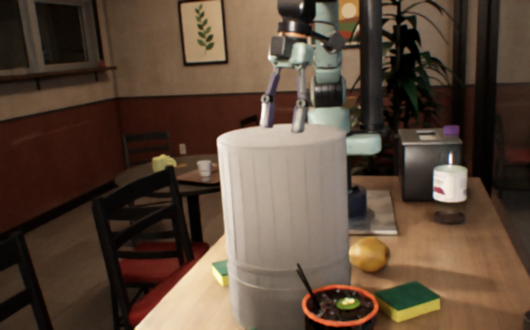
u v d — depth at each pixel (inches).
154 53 206.09
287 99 194.49
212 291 32.69
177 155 214.77
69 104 186.51
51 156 177.25
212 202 186.10
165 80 207.66
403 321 27.79
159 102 210.99
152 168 112.83
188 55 201.43
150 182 60.27
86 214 181.47
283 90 194.06
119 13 206.22
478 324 27.04
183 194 99.47
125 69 211.82
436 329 26.83
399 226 41.93
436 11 171.49
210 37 196.86
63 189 183.51
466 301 29.45
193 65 202.39
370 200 48.00
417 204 47.17
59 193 181.41
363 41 43.11
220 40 195.97
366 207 45.53
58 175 180.84
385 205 46.27
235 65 197.22
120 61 211.57
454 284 31.56
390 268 34.33
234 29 193.74
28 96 166.38
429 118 155.93
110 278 88.92
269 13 188.28
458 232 39.84
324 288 25.07
